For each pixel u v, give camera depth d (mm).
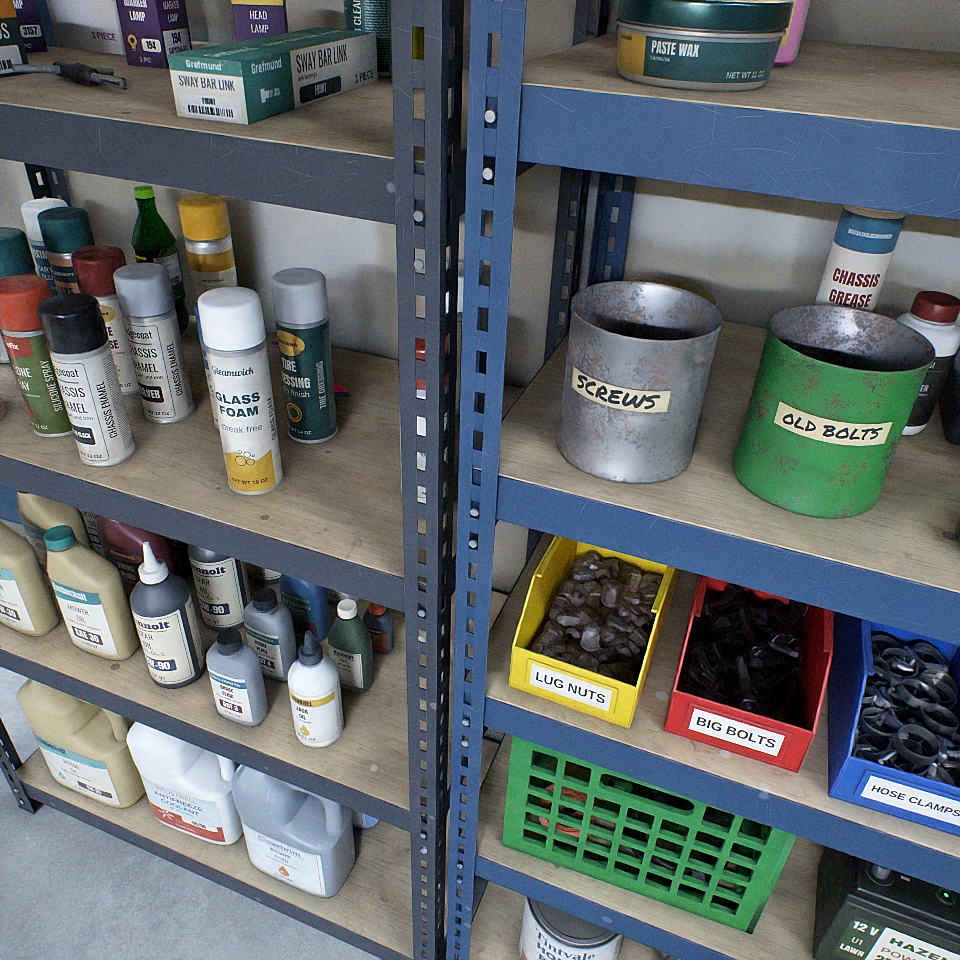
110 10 934
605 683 833
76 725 1419
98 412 937
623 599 972
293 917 1399
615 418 678
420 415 705
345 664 1197
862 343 709
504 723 895
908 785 751
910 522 679
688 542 675
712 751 836
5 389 1122
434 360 669
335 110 732
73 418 942
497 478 710
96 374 915
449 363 692
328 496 944
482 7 512
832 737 835
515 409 812
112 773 1443
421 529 900
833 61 693
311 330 952
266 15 819
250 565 1401
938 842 761
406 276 636
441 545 793
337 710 1126
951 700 876
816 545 648
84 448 964
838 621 936
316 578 885
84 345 891
